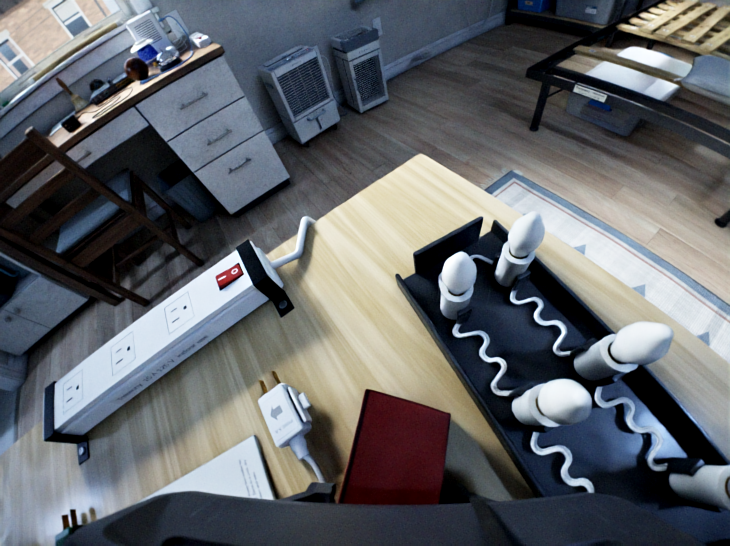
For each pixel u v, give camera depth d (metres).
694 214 0.950
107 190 0.901
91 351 1.238
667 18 1.164
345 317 0.238
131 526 0.069
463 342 0.201
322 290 0.258
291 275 0.276
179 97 0.963
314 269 0.274
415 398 0.192
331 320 0.240
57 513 0.187
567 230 1.038
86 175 0.821
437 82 1.884
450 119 1.602
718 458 0.118
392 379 0.202
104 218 0.995
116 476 0.200
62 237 0.998
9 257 1.005
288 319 0.249
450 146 1.463
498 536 0.069
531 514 0.088
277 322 0.250
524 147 1.344
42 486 0.203
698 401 0.148
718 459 0.118
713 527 0.109
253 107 1.656
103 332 1.288
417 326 0.220
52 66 0.968
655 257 0.900
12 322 1.144
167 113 0.972
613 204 1.059
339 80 1.857
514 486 0.152
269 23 1.400
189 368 0.243
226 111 1.095
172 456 0.202
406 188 0.308
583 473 0.143
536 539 0.073
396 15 1.757
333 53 1.709
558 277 0.197
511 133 1.422
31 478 0.209
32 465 0.217
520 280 0.193
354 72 1.608
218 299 0.236
